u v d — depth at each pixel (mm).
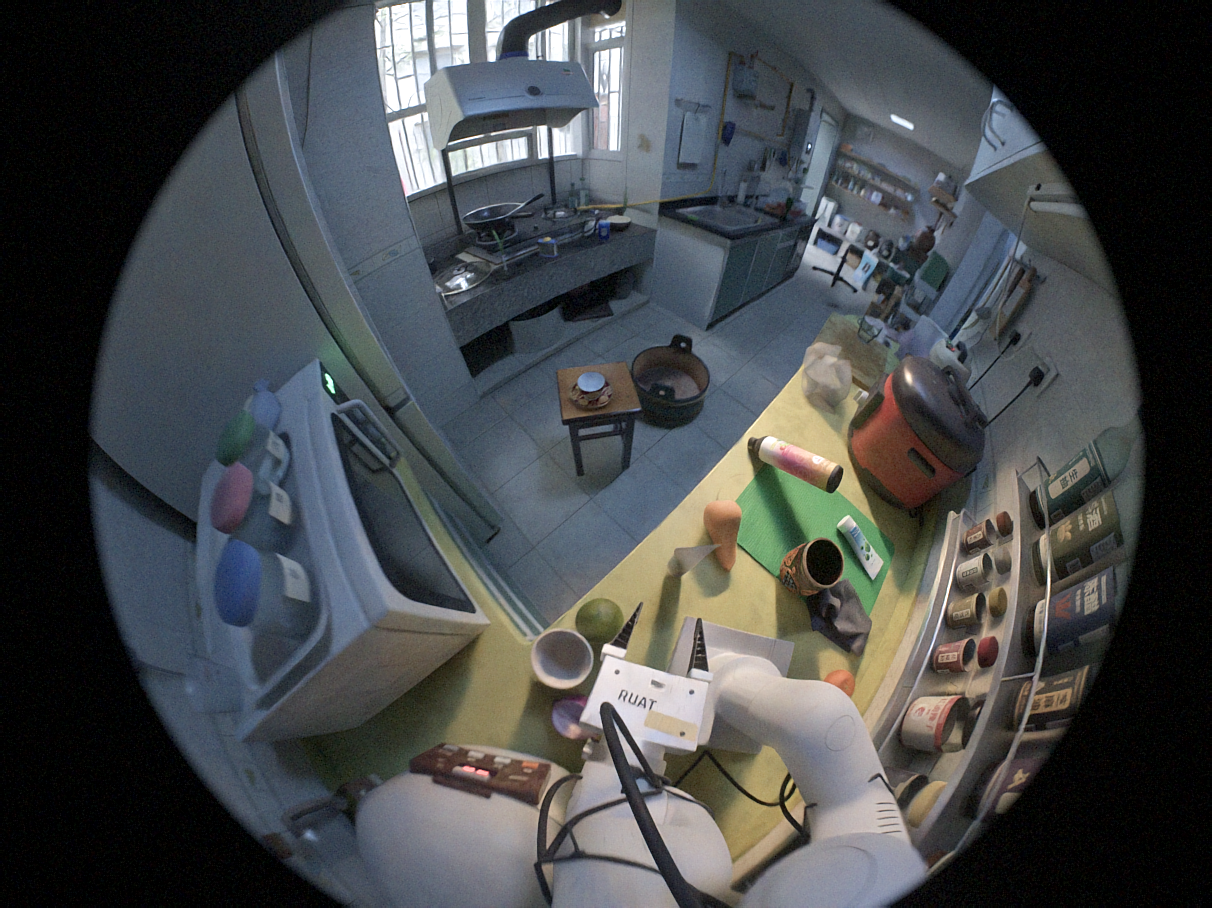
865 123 1706
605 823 111
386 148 501
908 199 2014
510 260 1388
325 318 342
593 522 1316
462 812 139
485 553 966
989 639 140
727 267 1615
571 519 1320
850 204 2876
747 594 475
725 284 1744
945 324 1264
